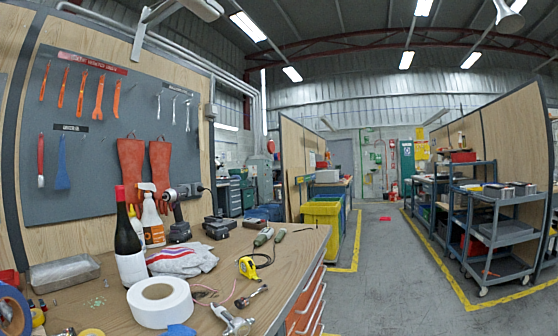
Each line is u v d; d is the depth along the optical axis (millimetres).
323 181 3467
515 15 746
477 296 1000
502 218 1353
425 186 2864
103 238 620
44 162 406
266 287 486
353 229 3578
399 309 1250
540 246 692
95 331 204
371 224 3740
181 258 562
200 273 562
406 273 1779
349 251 2632
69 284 320
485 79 4871
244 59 7112
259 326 342
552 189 666
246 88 6306
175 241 815
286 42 6595
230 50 6264
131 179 741
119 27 2330
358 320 1242
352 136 6951
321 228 1023
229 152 5977
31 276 242
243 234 984
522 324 427
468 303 980
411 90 6170
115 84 685
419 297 1321
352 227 3705
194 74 1184
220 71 5106
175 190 837
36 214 357
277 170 7871
